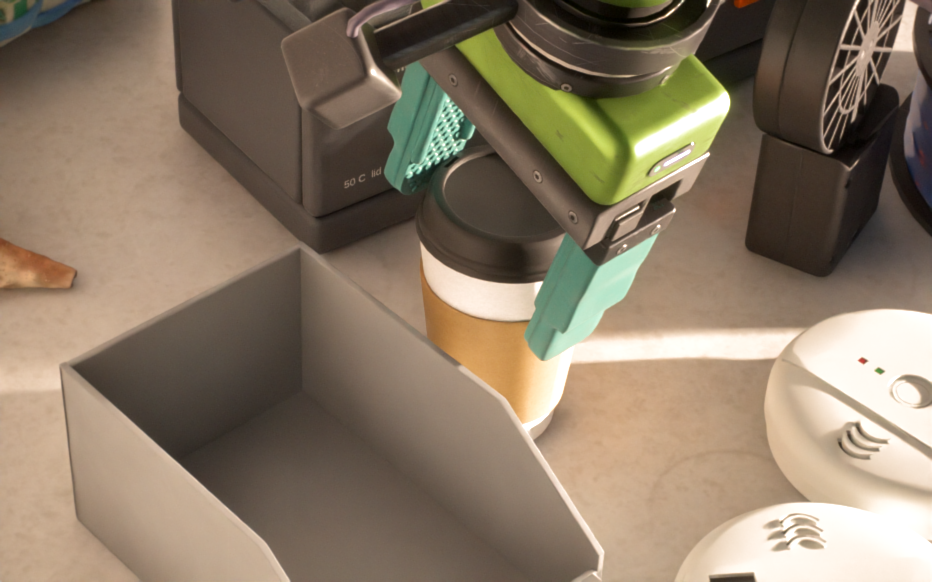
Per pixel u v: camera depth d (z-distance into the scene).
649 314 0.862
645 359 0.841
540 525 0.723
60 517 0.759
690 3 0.626
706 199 0.923
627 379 0.832
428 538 0.756
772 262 0.892
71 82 0.964
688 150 0.645
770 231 0.882
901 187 0.931
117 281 0.860
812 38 0.808
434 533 0.758
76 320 0.840
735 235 0.905
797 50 0.811
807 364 0.804
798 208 0.868
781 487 0.791
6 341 0.829
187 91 0.911
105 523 0.740
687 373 0.836
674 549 0.764
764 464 0.800
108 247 0.876
